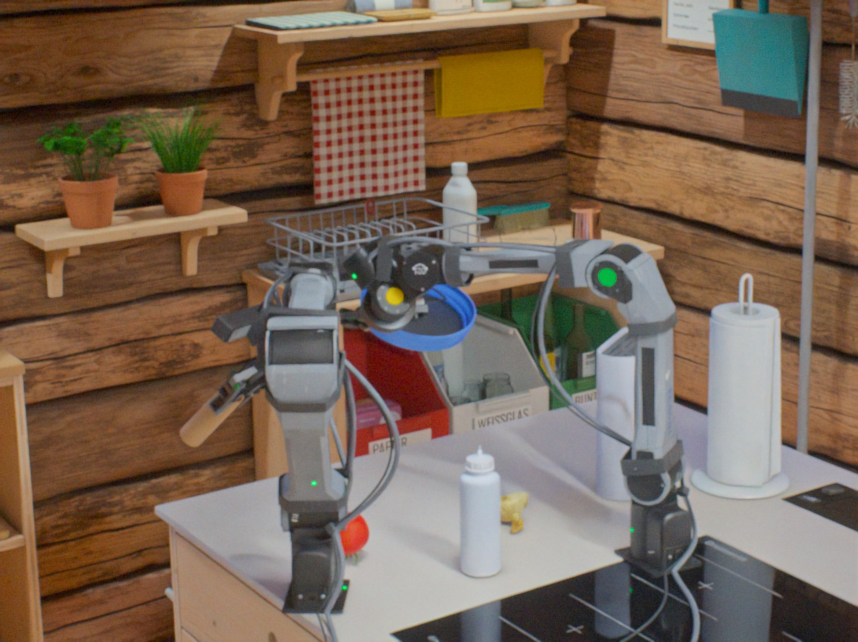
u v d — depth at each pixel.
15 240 3.608
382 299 2.347
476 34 4.175
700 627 2.093
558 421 2.837
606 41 4.209
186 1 3.811
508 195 4.335
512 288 4.394
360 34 3.747
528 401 3.988
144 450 3.888
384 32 3.781
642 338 2.203
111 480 3.863
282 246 3.983
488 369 4.211
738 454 2.501
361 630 2.095
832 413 3.751
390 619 2.124
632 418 2.464
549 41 4.197
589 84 4.294
